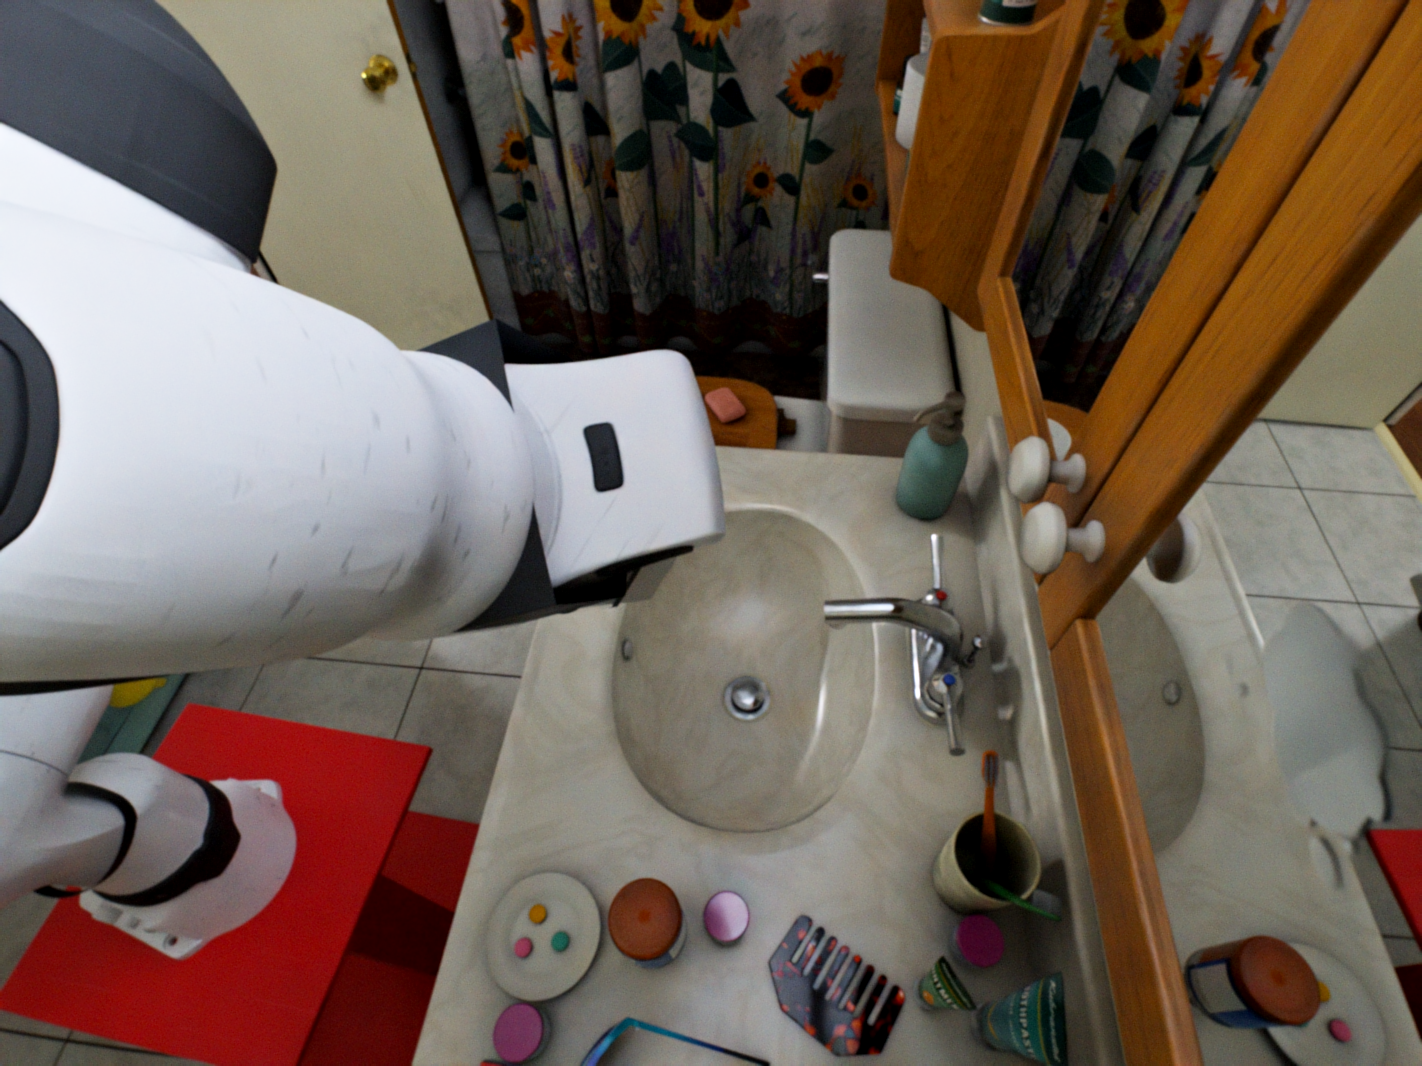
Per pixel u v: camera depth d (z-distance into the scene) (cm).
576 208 190.5
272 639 14.2
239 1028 70.3
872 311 125.5
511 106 182.0
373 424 14.6
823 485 96.4
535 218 205.1
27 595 10.0
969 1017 60.5
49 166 15.8
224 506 11.7
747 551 99.0
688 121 175.6
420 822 147.5
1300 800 20.1
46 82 15.5
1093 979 54.3
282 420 12.5
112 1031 70.1
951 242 85.7
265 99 168.2
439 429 16.8
